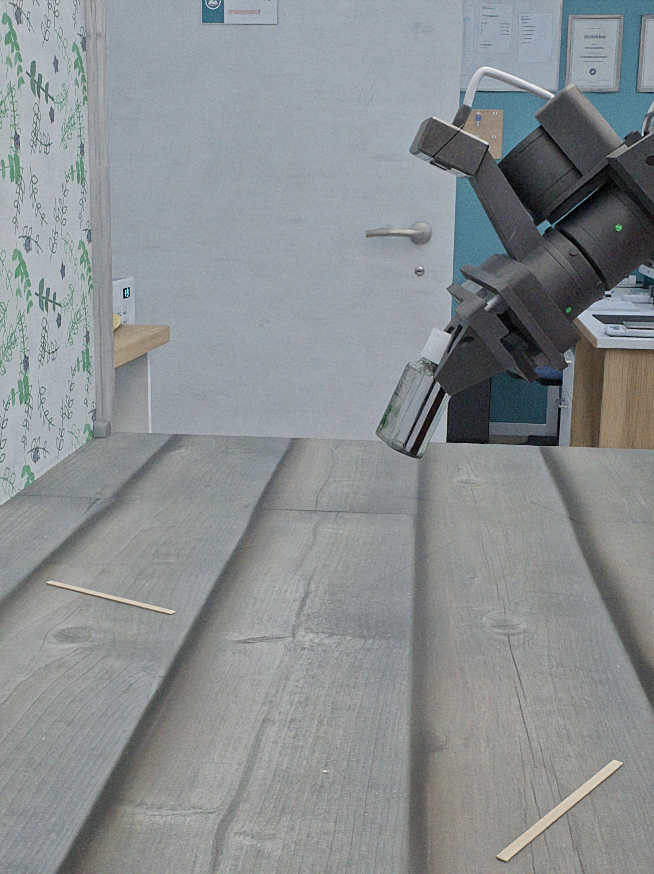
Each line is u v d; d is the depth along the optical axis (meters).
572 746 0.658
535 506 1.161
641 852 0.553
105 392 1.452
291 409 2.866
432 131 0.724
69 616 0.843
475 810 0.588
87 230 1.395
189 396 2.890
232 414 2.886
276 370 2.850
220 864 0.537
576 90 0.729
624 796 0.604
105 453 1.361
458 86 2.663
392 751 0.648
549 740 0.664
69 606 0.863
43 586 0.906
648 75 5.190
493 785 0.613
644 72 5.190
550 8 5.170
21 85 1.154
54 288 1.277
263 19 2.679
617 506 1.166
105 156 1.392
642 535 1.068
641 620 0.854
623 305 4.227
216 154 2.759
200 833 0.563
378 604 0.878
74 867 0.533
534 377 0.749
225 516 1.107
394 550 1.011
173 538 1.035
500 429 5.594
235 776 0.618
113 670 0.750
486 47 5.234
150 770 0.623
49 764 0.628
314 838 0.560
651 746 0.660
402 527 1.080
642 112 5.229
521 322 0.720
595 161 0.730
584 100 0.728
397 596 0.896
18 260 1.161
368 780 0.616
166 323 2.858
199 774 0.619
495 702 0.713
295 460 1.341
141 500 1.159
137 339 1.905
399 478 1.265
